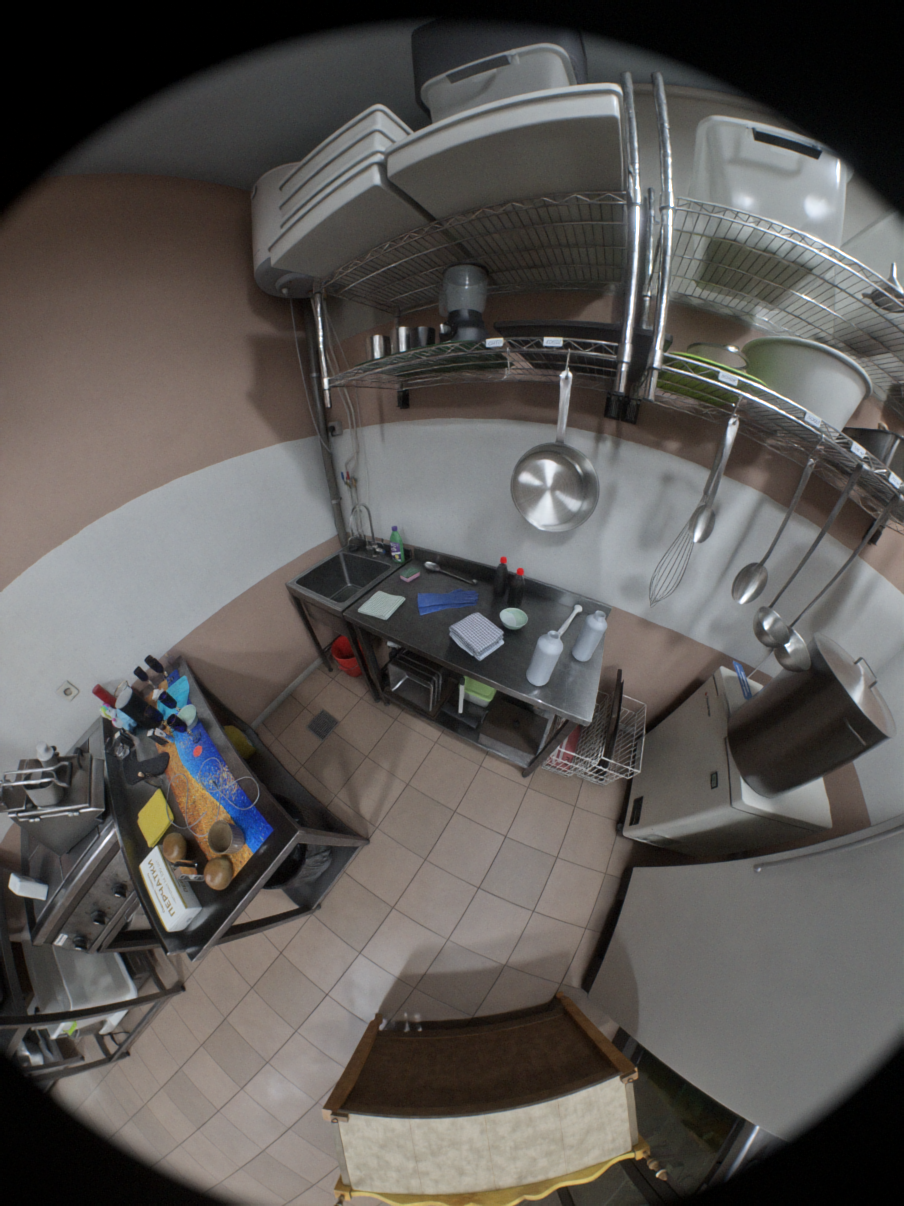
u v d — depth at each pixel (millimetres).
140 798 431
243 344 570
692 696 979
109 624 578
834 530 294
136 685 740
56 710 341
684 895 449
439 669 1481
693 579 807
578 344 339
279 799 931
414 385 876
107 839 252
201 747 630
